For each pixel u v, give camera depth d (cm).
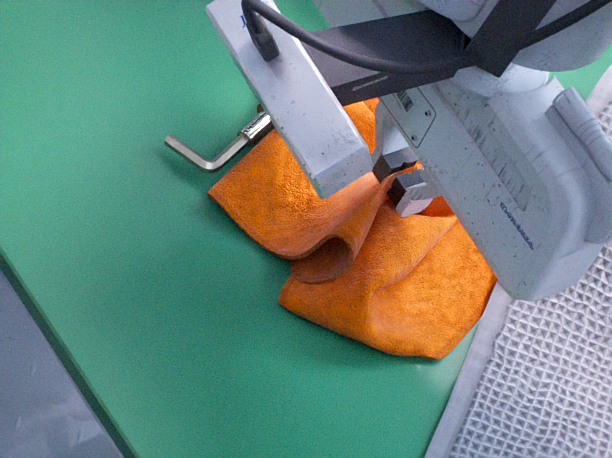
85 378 74.0
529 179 66.3
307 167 59.6
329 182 60.3
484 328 77.8
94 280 77.3
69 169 81.3
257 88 60.9
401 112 72.3
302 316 77.2
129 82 85.4
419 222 78.3
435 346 77.1
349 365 76.3
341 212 79.5
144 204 80.5
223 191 80.5
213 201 81.2
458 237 81.5
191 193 81.4
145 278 77.8
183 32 88.2
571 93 65.2
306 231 79.8
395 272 76.5
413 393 75.8
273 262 79.4
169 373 74.7
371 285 75.8
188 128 84.0
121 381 74.1
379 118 75.2
